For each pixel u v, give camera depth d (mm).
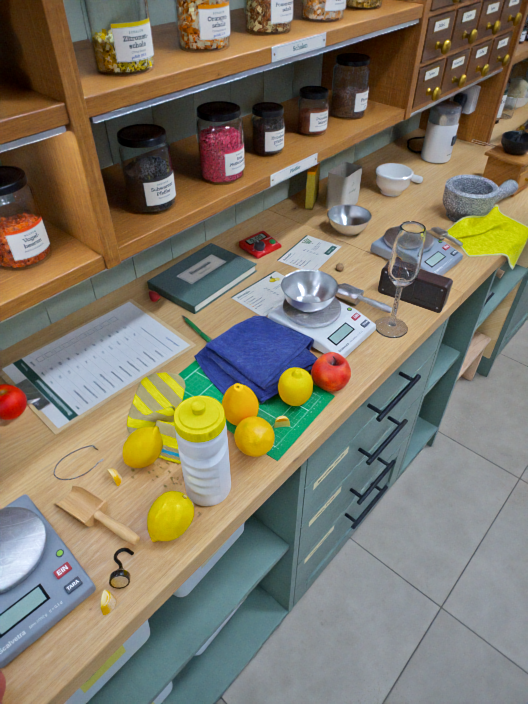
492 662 1433
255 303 1155
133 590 693
